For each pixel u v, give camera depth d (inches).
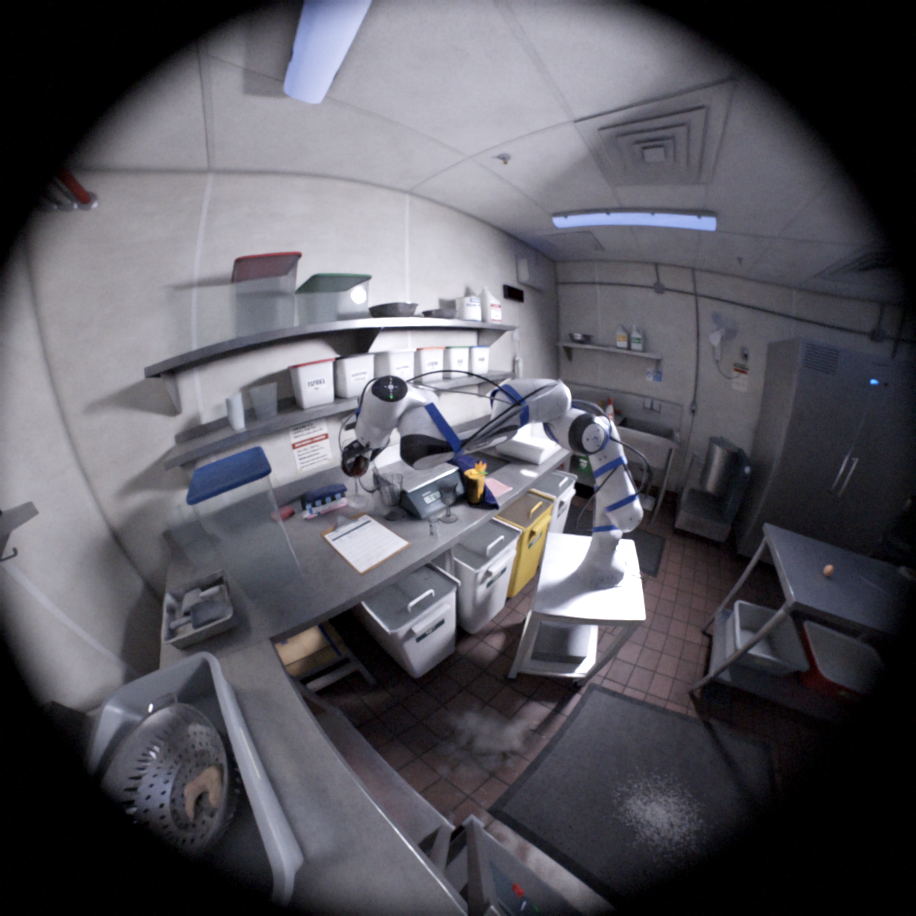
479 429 20.67
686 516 69.24
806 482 26.35
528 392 23.05
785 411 32.09
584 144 19.43
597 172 26.96
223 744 4.93
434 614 35.31
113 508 17.21
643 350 83.99
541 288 91.82
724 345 55.79
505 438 23.32
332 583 29.14
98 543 12.34
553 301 106.16
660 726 19.00
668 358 80.95
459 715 33.95
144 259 12.70
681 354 75.71
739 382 57.46
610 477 26.88
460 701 37.34
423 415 21.90
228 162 13.24
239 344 26.32
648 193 27.15
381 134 20.10
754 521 43.74
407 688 40.29
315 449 50.79
